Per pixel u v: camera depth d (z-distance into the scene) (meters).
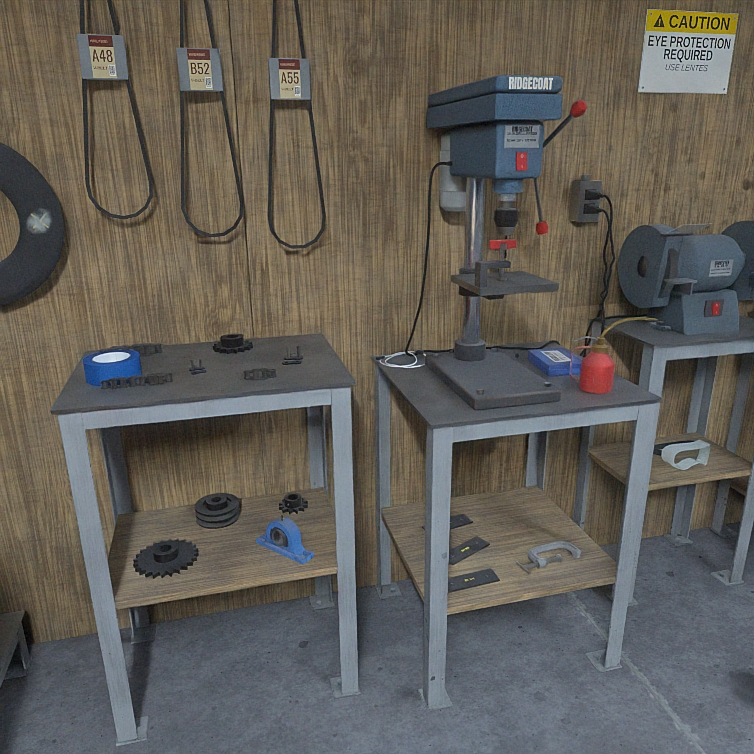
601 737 1.574
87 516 1.369
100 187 1.566
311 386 1.395
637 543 1.962
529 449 2.111
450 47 1.672
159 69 1.521
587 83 1.795
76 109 1.503
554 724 1.611
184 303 1.702
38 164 1.518
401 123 1.700
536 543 1.837
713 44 1.851
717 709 1.649
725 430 2.325
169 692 1.722
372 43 1.621
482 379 1.568
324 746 1.559
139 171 1.577
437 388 1.605
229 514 1.760
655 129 1.890
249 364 1.542
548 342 1.943
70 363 1.676
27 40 1.438
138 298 1.669
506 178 1.380
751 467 2.008
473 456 2.084
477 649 1.859
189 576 1.544
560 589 1.652
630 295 1.891
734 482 2.331
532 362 1.784
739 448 2.370
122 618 1.944
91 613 1.913
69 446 1.313
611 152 1.877
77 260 1.604
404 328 1.884
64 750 1.556
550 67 1.755
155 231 1.629
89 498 1.357
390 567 2.117
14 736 1.596
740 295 1.913
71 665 1.818
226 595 2.011
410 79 1.672
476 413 1.446
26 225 1.492
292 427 1.891
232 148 1.560
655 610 2.010
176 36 1.508
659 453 2.035
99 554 1.402
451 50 1.675
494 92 1.303
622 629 1.747
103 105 1.514
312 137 1.601
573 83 1.785
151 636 1.913
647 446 1.570
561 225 1.909
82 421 1.304
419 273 1.843
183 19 1.455
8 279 1.515
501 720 1.625
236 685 1.743
